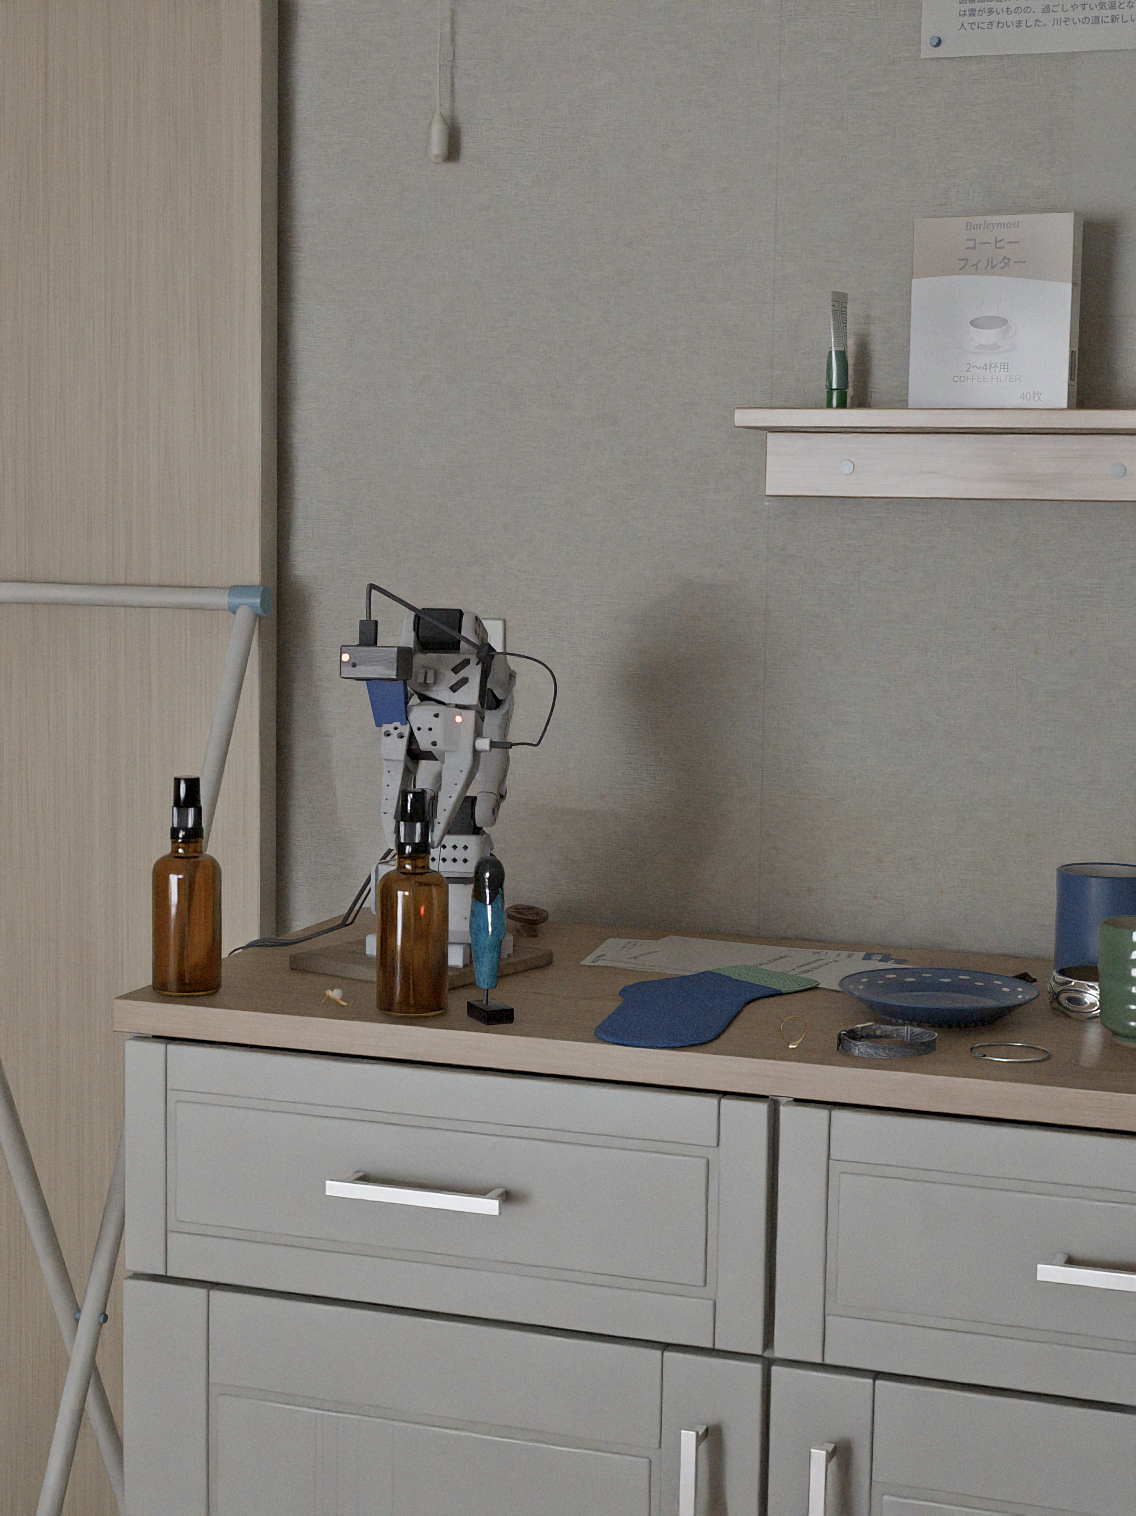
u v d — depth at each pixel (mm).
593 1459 1710
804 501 2076
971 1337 1613
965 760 2052
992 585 2031
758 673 2104
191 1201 1797
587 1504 1715
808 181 2049
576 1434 1712
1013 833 2045
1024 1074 1615
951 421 1914
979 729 2046
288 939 2026
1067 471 1986
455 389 2171
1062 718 2023
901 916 2083
